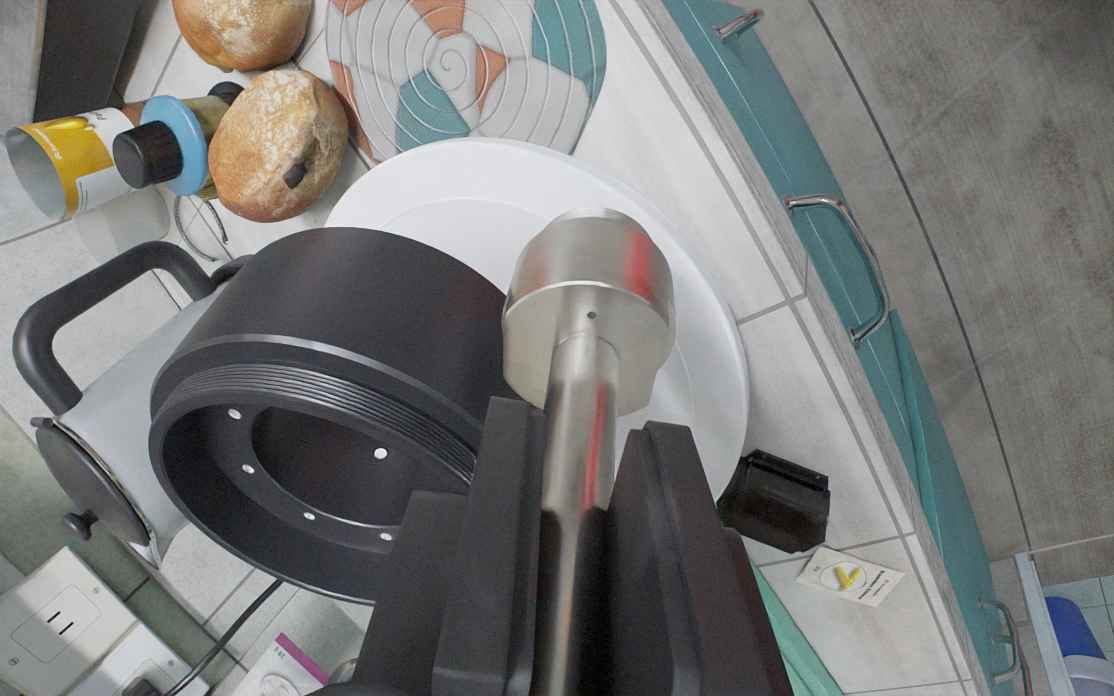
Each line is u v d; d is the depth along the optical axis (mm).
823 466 371
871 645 444
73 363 456
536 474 60
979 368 1054
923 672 440
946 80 828
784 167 504
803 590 438
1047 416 1040
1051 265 901
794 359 340
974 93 820
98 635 381
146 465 336
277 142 314
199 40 307
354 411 100
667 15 313
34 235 456
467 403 112
